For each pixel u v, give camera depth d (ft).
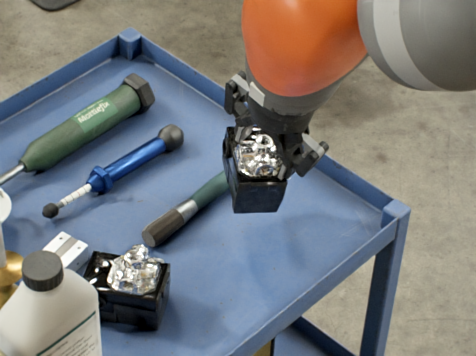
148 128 5.629
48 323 4.087
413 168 9.611
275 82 4.063
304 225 5.235
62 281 4.103
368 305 5.589
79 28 10.699
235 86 4.641
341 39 3.814
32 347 4.084
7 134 5.567
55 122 5.635
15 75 10.226
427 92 10.261
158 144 5.430
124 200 5.301
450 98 10.218
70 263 4.925
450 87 3.420
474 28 3.238
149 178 5.401
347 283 8.755
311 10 3.748
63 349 4.214
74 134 5.403
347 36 3.825
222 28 10.771
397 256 5.324
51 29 10.675
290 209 5.298
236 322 4.852
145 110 5.685
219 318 4.863
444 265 8.908
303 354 6.154
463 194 9.428
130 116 5.682
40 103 5.723
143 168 5.443
